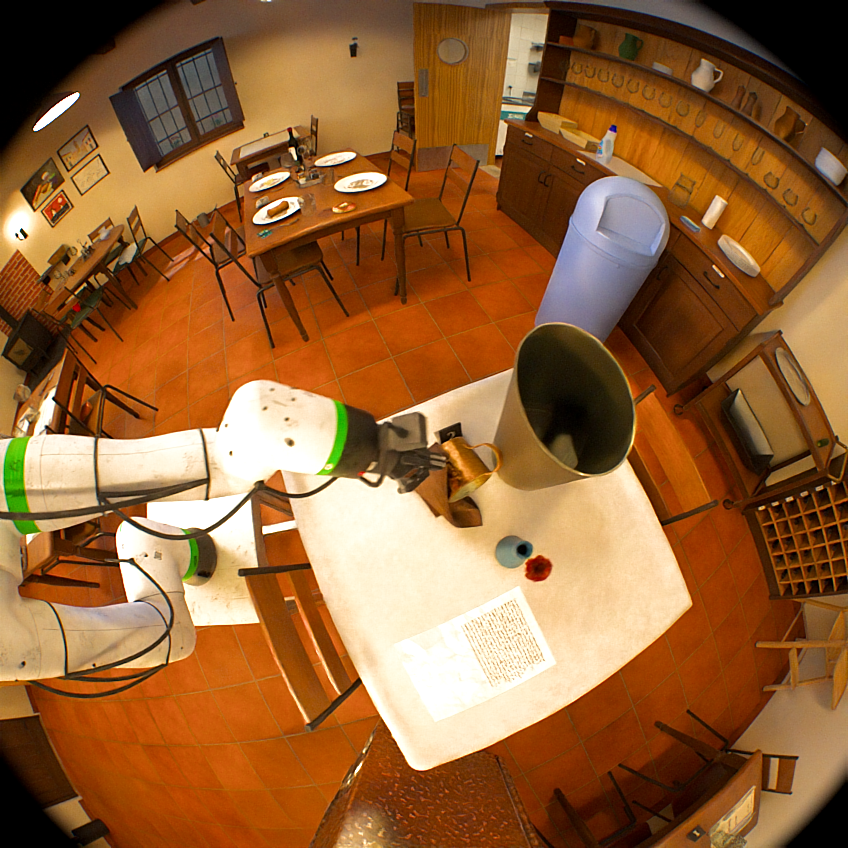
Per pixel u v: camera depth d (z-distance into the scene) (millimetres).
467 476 595
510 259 2047
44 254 1194
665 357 1533
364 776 633
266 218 1134
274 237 1068
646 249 983
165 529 519
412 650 592
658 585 625
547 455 412
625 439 434
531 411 662
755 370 1252
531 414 659
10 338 1237
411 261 2019
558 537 673
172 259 2223
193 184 2017
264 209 1152
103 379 1754
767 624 1133
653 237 941
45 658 112
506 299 1891
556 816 852
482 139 2377
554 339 514
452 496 606
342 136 2384
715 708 990
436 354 1730
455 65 1436
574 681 556
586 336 482
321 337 1779
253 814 800
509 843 421
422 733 522
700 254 980
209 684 1105
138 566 402
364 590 635
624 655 564
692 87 411
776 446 1242
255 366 1718
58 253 1300
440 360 1716
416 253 2054
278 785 918
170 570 471
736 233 929
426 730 525
